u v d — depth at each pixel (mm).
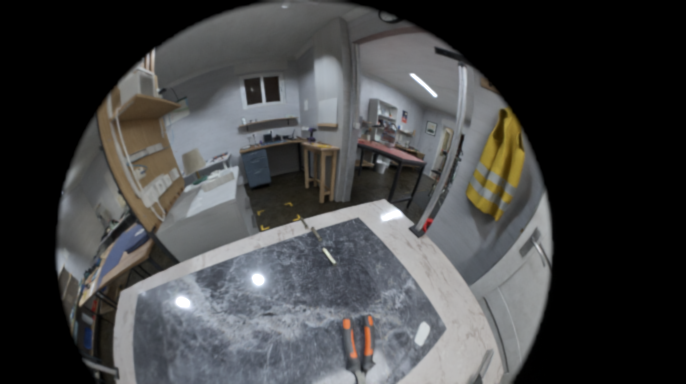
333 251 400
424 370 154
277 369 208
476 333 145
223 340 241
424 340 202
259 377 193
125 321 187
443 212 622
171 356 181
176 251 501
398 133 2633
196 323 260
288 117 1737
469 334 157
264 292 325
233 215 530
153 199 348
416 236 424
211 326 260
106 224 960
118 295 522
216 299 309
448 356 150
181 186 668
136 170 221
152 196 336
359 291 315
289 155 2481
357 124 1031
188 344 218
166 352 183
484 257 357
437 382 116
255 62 769
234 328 263
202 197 536
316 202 1866
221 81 864
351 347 213
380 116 2161
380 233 444
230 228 567
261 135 1972
